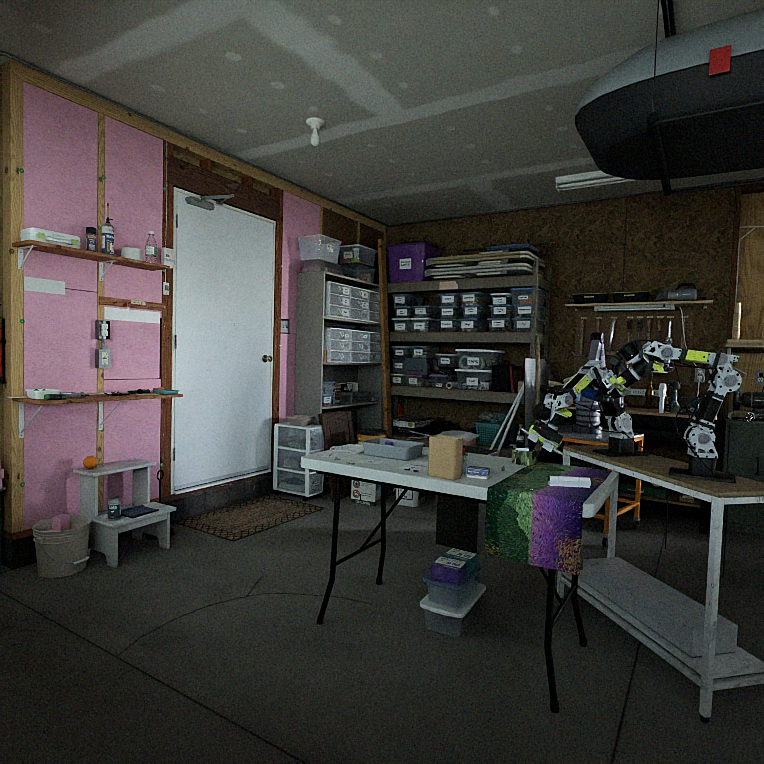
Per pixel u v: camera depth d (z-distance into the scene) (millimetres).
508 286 4544
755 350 4028
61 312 2902
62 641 2096
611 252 4549
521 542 1747
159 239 3395
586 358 4656
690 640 1853
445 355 5182
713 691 1898
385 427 5094
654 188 4261
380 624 2304
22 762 1480
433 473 1961
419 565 2975
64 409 2941
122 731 1612
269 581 2707
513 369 4611
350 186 4436
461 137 3395
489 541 1806
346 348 4640
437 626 2302
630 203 4461
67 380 2947
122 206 3171
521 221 4958
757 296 4081
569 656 2097
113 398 2871
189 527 3495
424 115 3102
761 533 3678
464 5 2130
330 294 4525
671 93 1832
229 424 3975
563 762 1540
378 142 3512
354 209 5125
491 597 2600
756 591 2762
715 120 1839
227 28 2327
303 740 1597
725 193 4104
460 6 2137
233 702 1761
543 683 1916
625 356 1955
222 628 2231
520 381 4584
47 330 2845
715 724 1723
